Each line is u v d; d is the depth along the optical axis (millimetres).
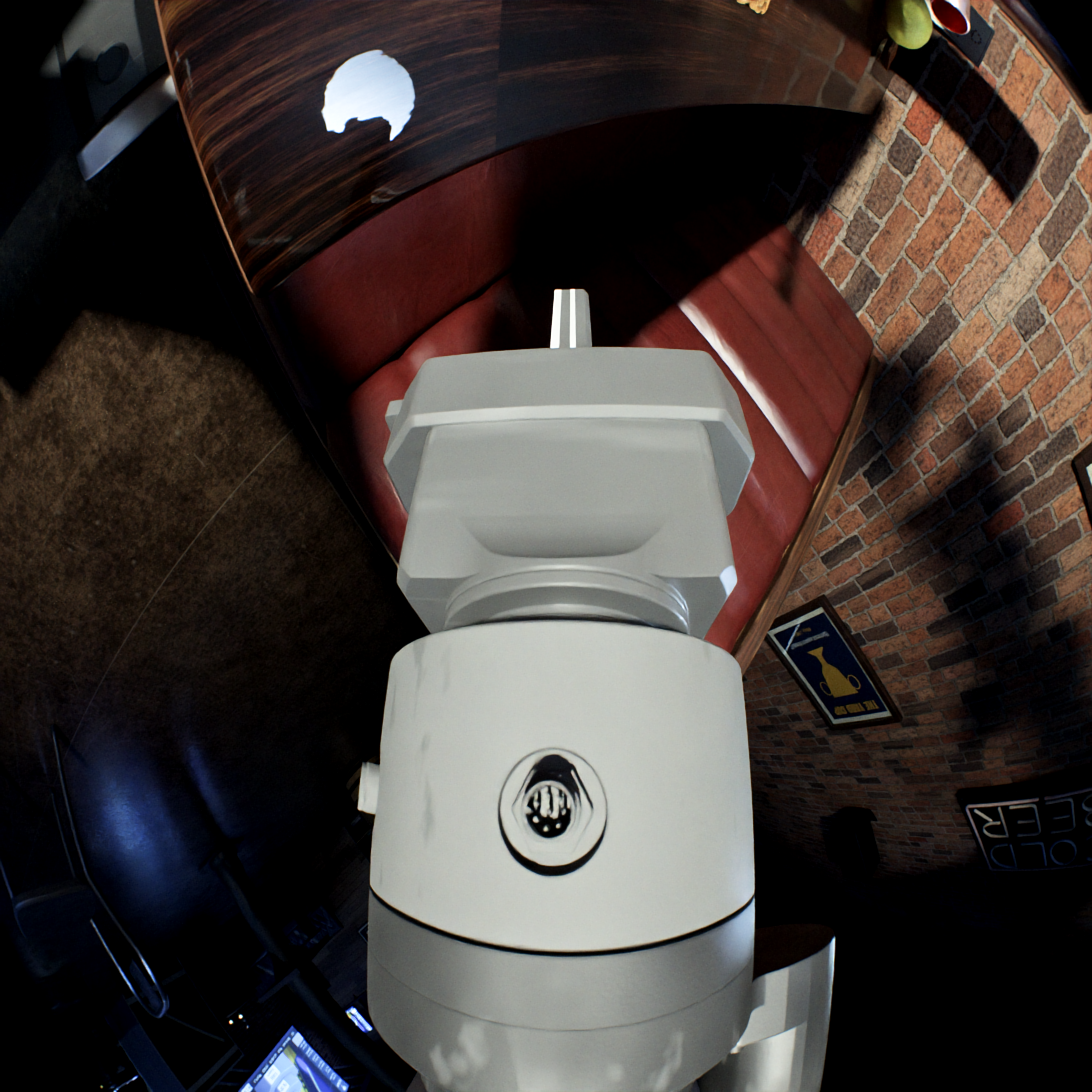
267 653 1479
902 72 352
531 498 97
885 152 522
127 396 475
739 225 773
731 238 761
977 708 958
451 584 91
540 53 99
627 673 60
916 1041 1039
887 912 2318
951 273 547
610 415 107
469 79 92
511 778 55
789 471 618
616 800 51
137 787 959
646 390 108
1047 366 392
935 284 602
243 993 2684
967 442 712
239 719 1530
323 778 3376
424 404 111
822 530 1367
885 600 1236
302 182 79
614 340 601
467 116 103
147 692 877
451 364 119
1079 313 242
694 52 138
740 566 553
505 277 593
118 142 147
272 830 2985
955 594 930
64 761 510
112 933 908
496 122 113
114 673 700
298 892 4706
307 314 386
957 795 1176
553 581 79
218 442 774
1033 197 237
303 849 4854
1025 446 534
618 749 55
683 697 61
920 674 1201
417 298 517
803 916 3669
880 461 1015
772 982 51
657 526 92
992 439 631
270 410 875
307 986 1862
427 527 95
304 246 94
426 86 85
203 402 675
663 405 106
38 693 385
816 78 230
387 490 477
